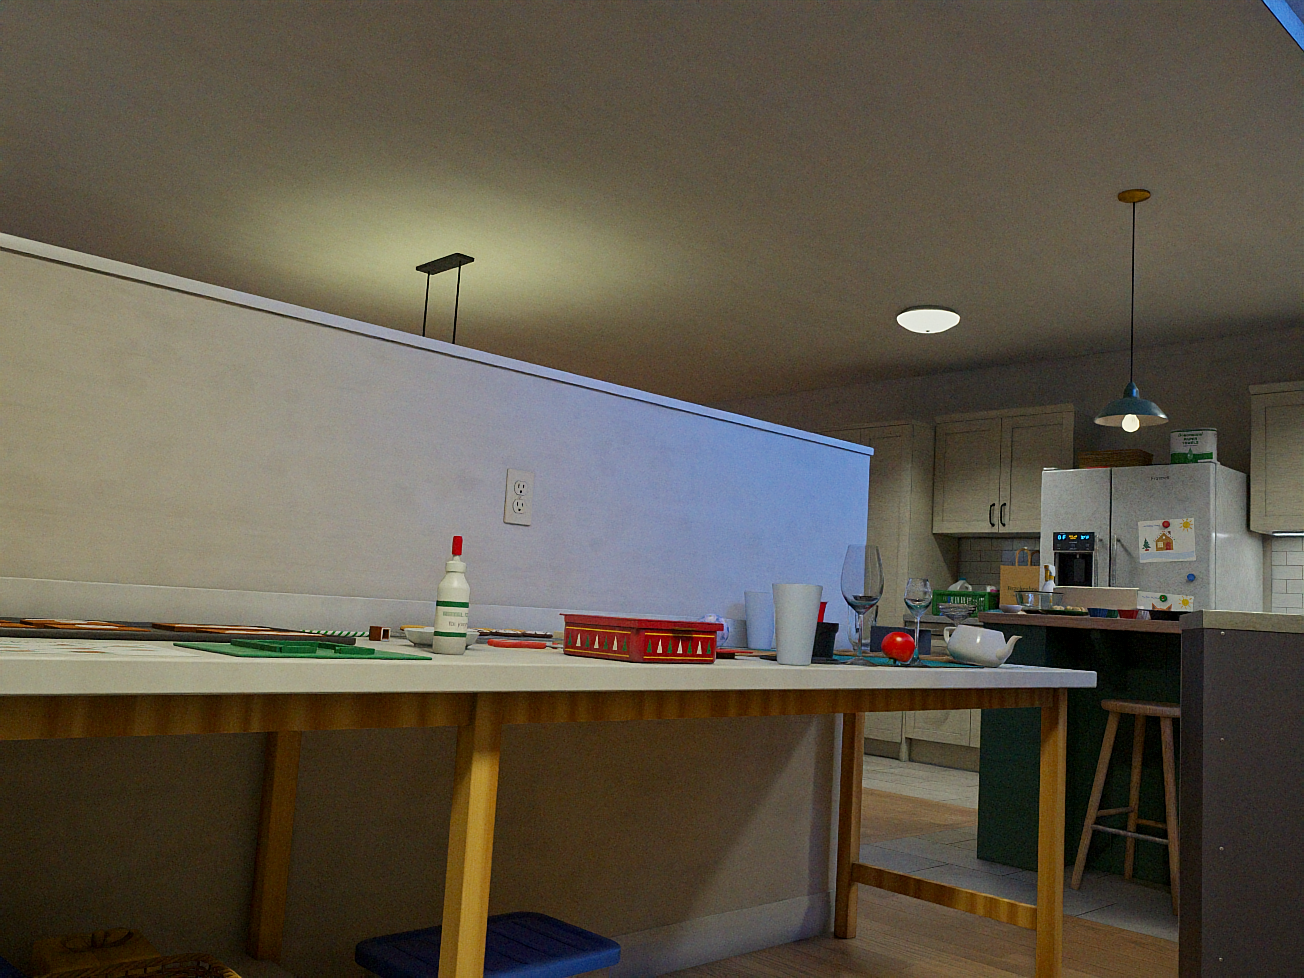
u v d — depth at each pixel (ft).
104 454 5.813
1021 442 22.354
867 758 22.619
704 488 8.961
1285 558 19.572
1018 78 11.569
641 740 8.383
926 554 23.426
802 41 11.095
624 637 5.451
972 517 22.955
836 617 10.106
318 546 6.627
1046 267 17.477
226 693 3.879
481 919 4.799
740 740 9.150
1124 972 9.181
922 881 9.206
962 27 10.655
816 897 9.740
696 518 8.884
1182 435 19.380
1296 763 6.215
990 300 19.407
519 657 5.252
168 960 4.743
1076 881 12.078
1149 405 13.769
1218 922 6.261
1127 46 10.813
